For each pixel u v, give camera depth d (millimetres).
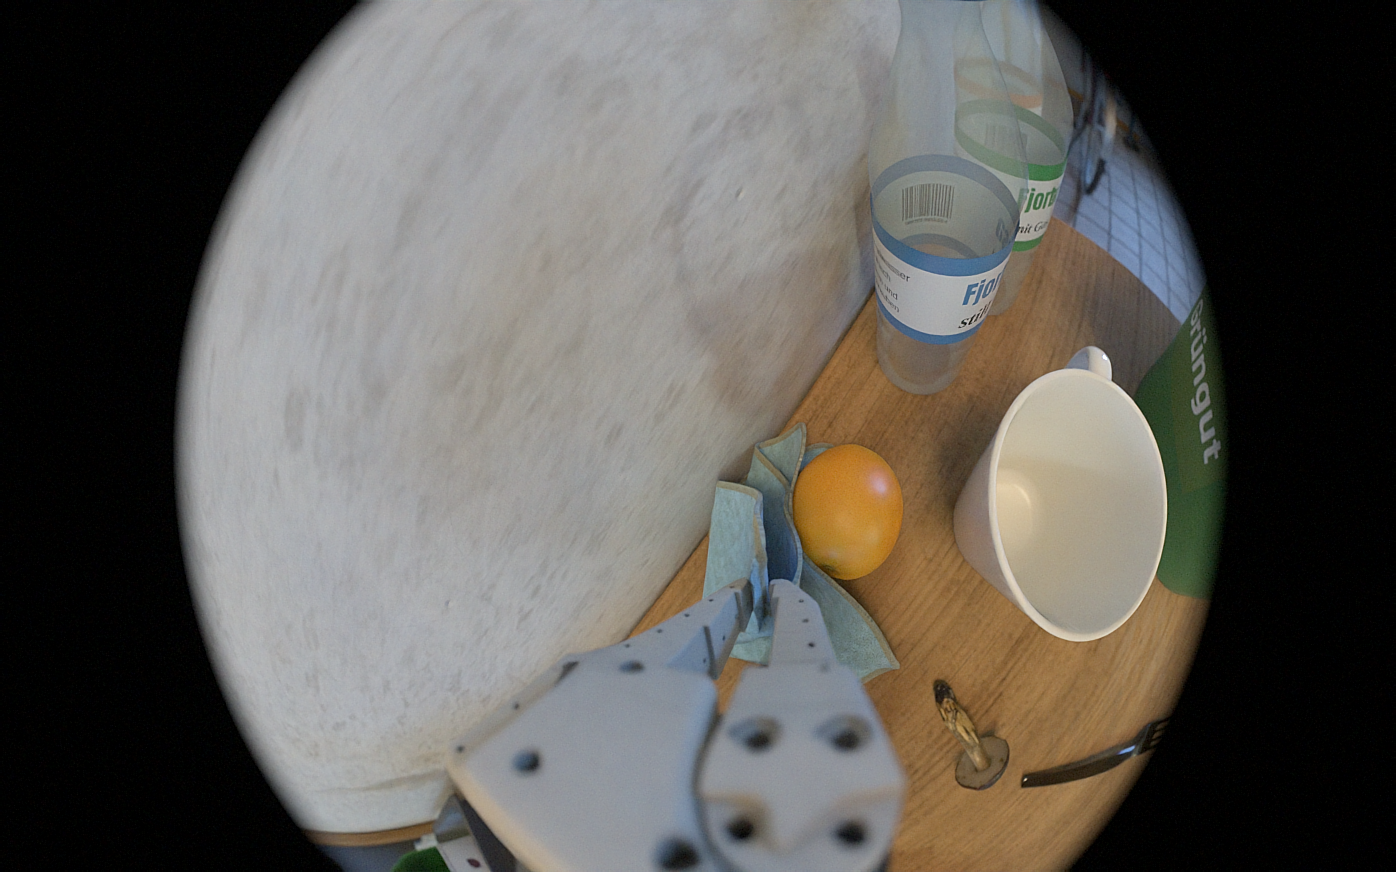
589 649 225
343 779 79
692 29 53
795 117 92
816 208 130
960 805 95
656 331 113
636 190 78
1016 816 68
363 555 69
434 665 115
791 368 197
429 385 67
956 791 101
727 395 166
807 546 145
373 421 59
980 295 92
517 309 75
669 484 174
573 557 150
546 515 123
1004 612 124
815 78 84
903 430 181
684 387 140
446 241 53
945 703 119
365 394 55
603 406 115
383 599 81
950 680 130
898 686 144
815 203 127
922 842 96
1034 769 77
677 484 180
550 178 62
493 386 82
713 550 198
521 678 179
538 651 175
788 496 164
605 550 166
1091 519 78
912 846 98
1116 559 56
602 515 149
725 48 62
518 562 125
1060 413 84
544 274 75
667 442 153
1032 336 142
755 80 74
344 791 80
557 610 165
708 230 102
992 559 79
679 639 69
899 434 182
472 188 51
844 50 79
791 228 127
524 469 104
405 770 133
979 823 82
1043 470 112
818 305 178
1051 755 73
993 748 93
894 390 190
